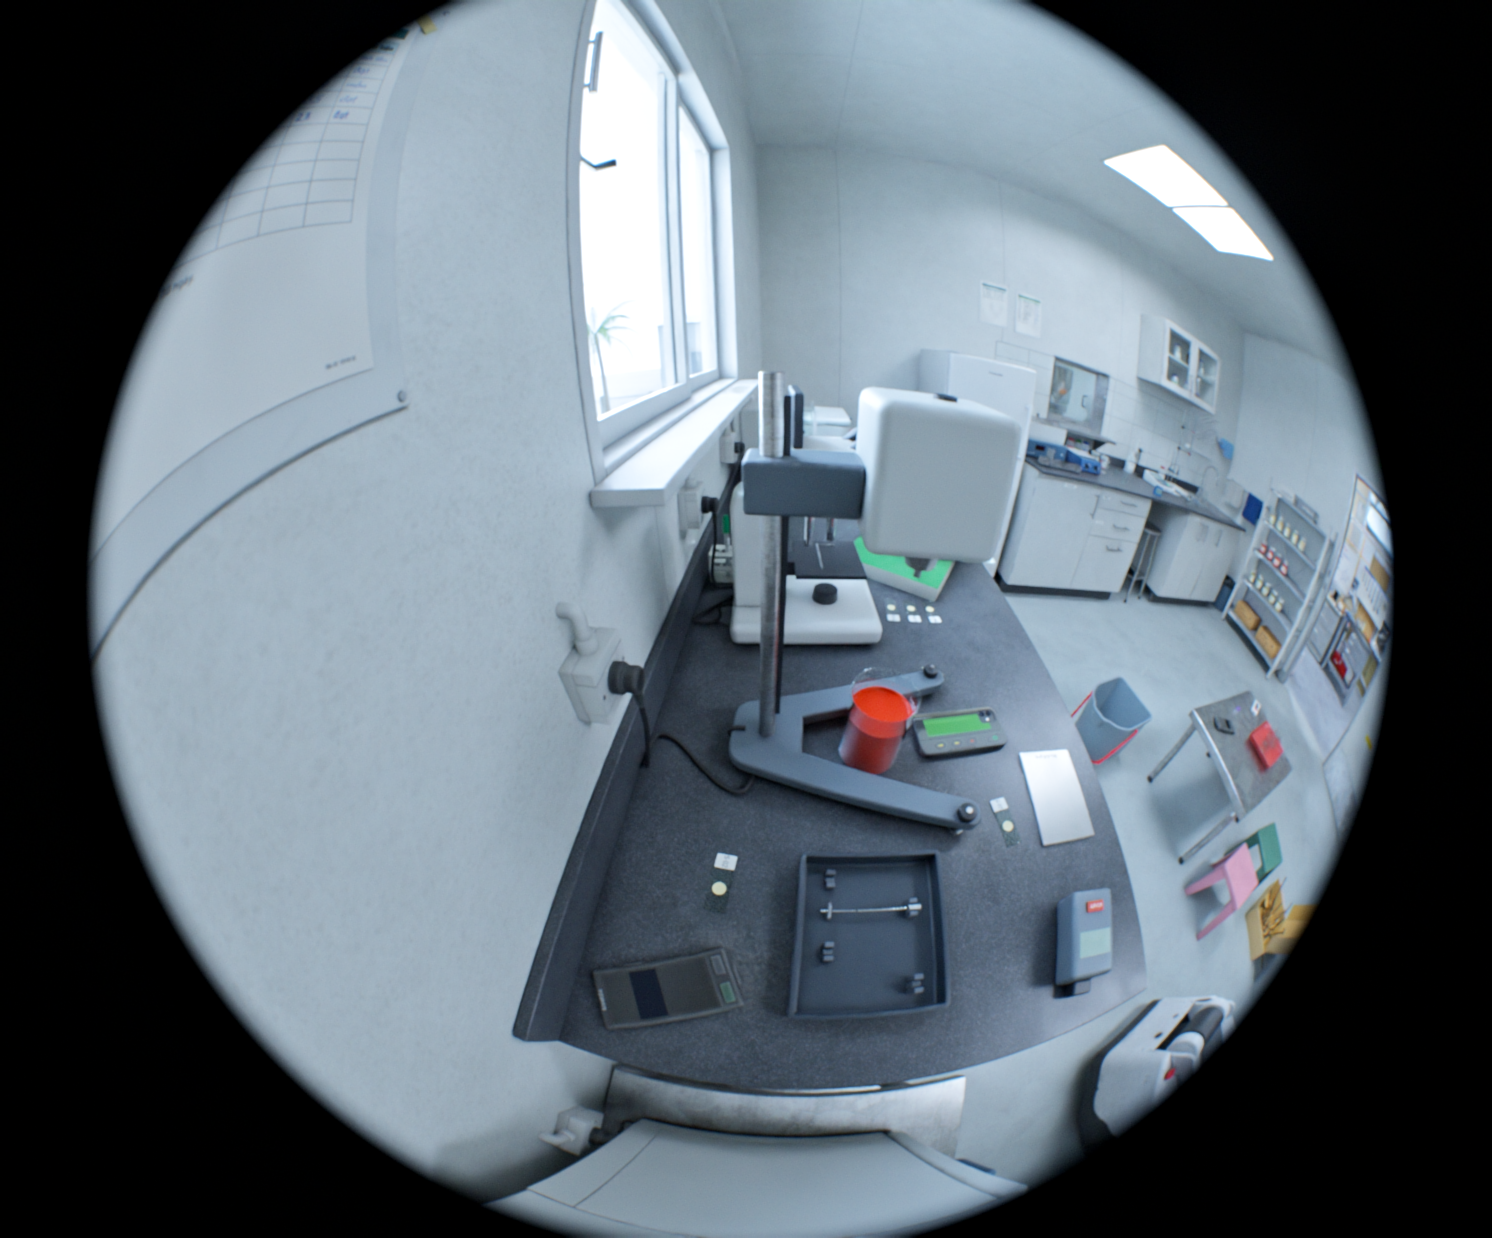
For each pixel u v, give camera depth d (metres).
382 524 0.162
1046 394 2.150
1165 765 1.022
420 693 0.194
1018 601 2.331
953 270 1.837
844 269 1.985
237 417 0.056
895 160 1.435
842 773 0.489
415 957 0.130
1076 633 2.020
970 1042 0.194
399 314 0.136
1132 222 0.916
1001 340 2.031
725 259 1.116
